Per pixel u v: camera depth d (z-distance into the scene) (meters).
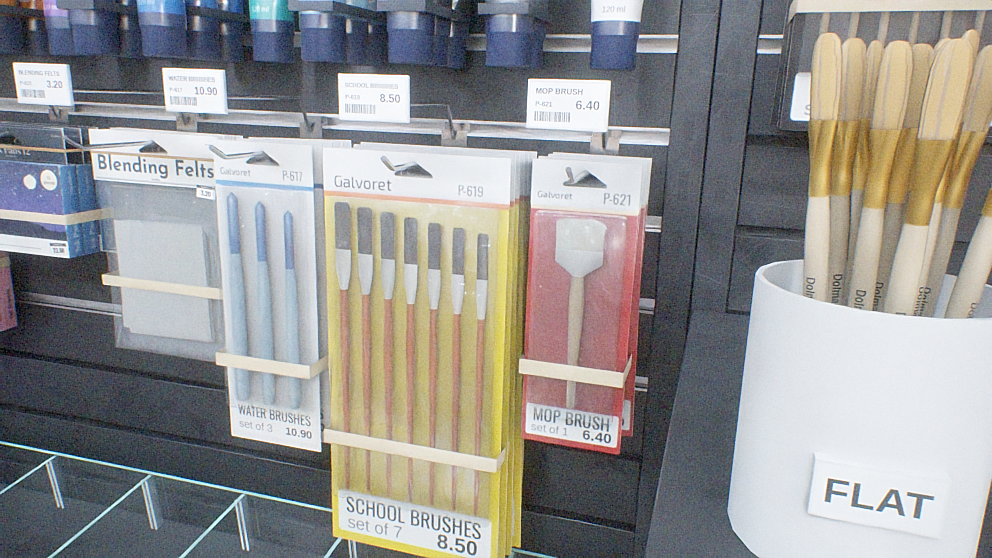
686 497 0.339
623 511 0.714
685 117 0.609
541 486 0.735
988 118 0.266
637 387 0.681
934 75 0.228
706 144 0.630
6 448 0.957
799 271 0.329
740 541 0.307
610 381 0.582
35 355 0.922
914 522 0.258
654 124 0.623
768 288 0.283
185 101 0.564
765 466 0.288
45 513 0.908
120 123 0.788
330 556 0.837
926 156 0.236
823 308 0.259
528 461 0.733
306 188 0.642
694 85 0.602
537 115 0.484
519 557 0.761
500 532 0.666
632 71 0.618
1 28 0.716
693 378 0.484
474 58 0.657
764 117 0.596
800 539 0.279
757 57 0.587
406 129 0.707
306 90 0.714
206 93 0.556
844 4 0.469
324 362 0.691
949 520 0.264
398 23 0.547
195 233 0.726
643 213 0.593
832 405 0.263
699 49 0.594
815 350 0.264
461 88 0.666
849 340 0.255
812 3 0.474
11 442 0.952
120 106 0.800
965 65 0.225
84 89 0.638
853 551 0.269
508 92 0.654
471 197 0.586
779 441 0.281
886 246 0.285
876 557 0.267
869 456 0.260
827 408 0.264
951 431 0.254
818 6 0.474
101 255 0.838
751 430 0.297
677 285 0.643
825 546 0.273
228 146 0.657
